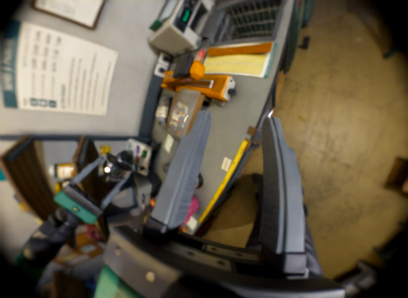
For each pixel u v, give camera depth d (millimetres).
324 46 475
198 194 475
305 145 722
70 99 331
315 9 397
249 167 1097
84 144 377
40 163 265
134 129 717
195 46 433
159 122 697
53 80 233
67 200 122
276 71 248
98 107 465
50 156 323
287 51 454
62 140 332
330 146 570
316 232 558
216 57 388
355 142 420
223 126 386
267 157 69
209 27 383
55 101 275
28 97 168
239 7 310
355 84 371
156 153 742
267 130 74
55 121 306
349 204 410
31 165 200
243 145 336
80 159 292
